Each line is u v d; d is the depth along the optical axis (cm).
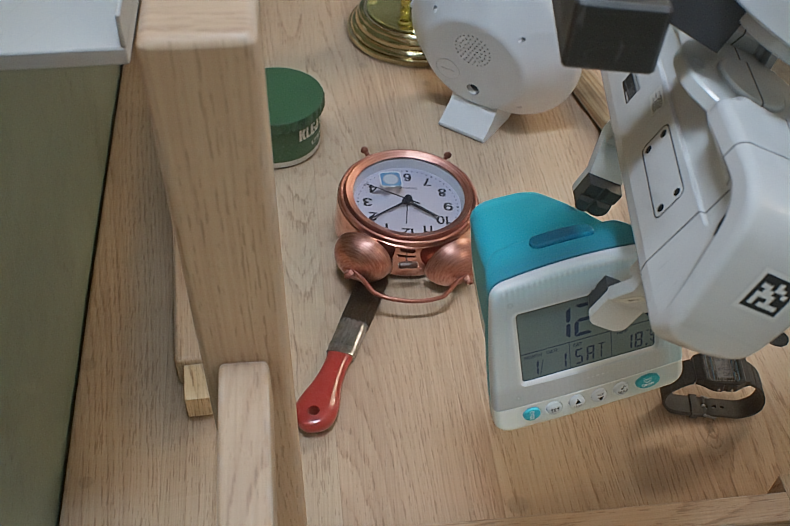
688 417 72.1
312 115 87.4
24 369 61.1
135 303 78.9
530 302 42.1
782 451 70.1
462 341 76.8
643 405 72.8
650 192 38.9
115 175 89.8
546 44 84.8
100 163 89.2
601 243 42.9
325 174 90.3
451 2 86.2
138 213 86.3
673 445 70.3
